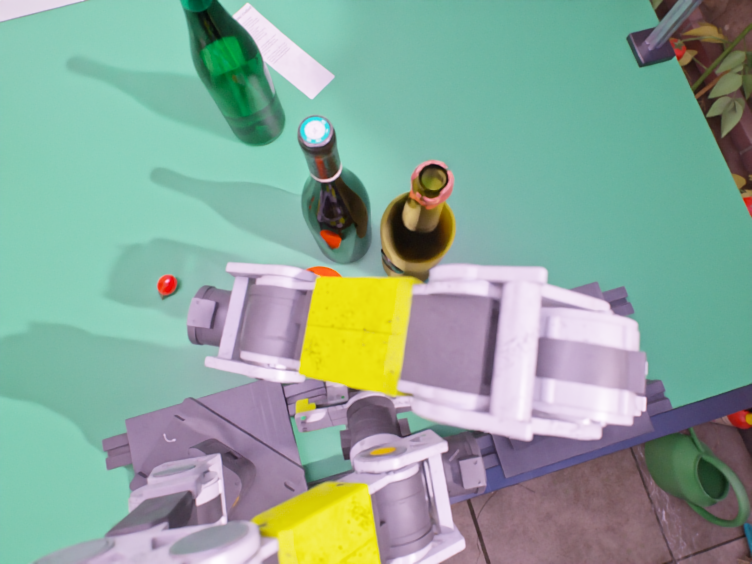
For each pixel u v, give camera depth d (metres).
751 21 1.188
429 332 0.222
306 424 0.453
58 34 0.683
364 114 0.659
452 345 0.213
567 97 0.666
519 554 1.334
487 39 0.684
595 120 0.659
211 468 0.451
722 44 1.289
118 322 0.599
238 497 0.464
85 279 0.610
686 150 0.651
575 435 0.223
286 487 0.510
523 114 0.661
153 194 0.634
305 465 0.566
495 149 0.650
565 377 0.217
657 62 0.673
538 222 0.629
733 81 1.037
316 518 0.235
